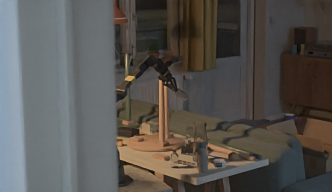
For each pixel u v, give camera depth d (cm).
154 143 405.9
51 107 85.1
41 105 84.2
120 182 355.5
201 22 676.7
